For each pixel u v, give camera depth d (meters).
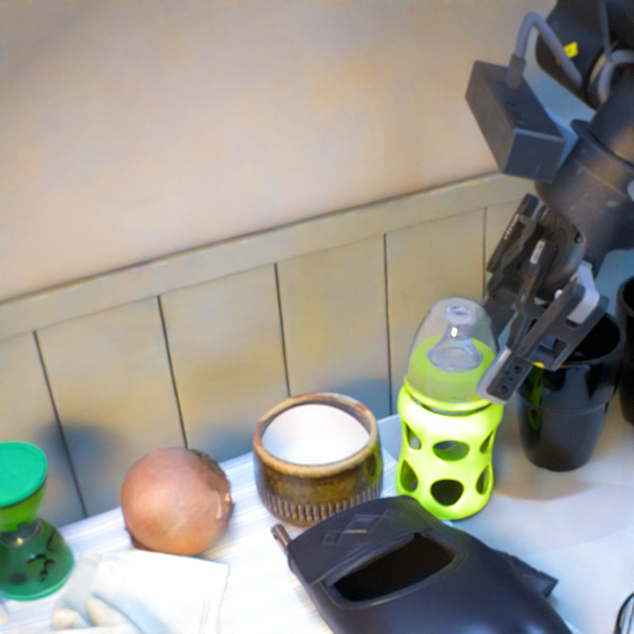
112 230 0.752
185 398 0.860
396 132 0.818
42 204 0.716
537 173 0.555
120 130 0.713
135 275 0.768
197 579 0.683
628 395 0.793
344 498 0.708
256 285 0.831
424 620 0.604
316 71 0.757
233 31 0.710
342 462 0.694
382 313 0.907
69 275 0.756
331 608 0.631
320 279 0.857
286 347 0.880
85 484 0.860
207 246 0.789
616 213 0.601
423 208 0.857
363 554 0.645
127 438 0.854
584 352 0.771
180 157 0.745
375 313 0.904
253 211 0.799
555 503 0.748
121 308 0.785
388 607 0.613
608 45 0.583
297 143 0.783
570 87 0.625
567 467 0.768
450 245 0.900
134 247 0.768
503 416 0.825
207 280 0.801
